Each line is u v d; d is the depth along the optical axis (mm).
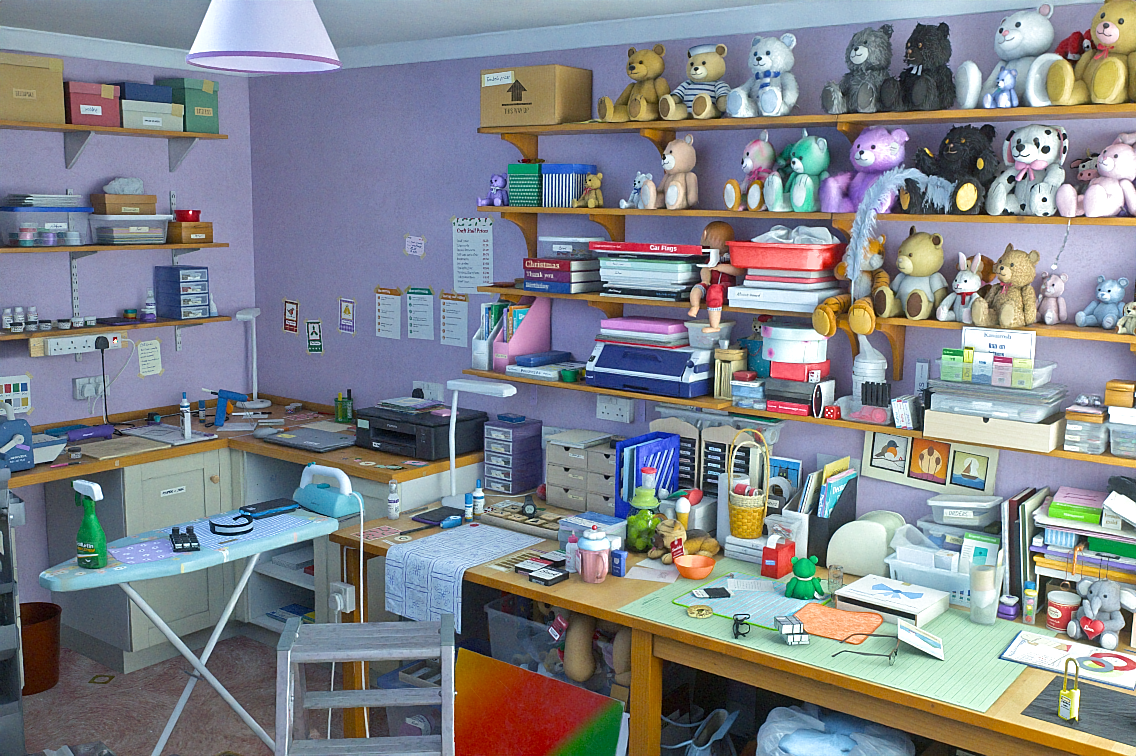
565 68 3886
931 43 3064
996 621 3005
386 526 3803
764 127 3569
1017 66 3031
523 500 4164
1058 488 3217
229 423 4811
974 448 3324
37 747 3805
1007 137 3029
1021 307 3024
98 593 4443
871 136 3210
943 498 3335
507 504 4096
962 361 3091
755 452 3628
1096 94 2781
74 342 4361
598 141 4040
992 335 3048
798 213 3367
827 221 3548
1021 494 3180
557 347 4262
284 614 4683
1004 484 3308
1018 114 2958
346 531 3744
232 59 2368
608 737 3231
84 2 3707
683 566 3286
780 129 3608
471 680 3550
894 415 3258
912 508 3487
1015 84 3024
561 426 4295
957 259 3316
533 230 4234
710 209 3796
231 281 5219
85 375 4698
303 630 2872
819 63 3504
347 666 3783
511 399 4432
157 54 4787
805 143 3334
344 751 2708
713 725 3212
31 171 4429
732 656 2866
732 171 3729
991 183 3173
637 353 3708
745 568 3413
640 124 3666
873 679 2626
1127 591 2827
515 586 3250
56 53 4452
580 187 3932
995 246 3246
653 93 3676
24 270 4449
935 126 3310
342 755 2688
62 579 2856
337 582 3741
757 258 3421
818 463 3643
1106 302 3027
